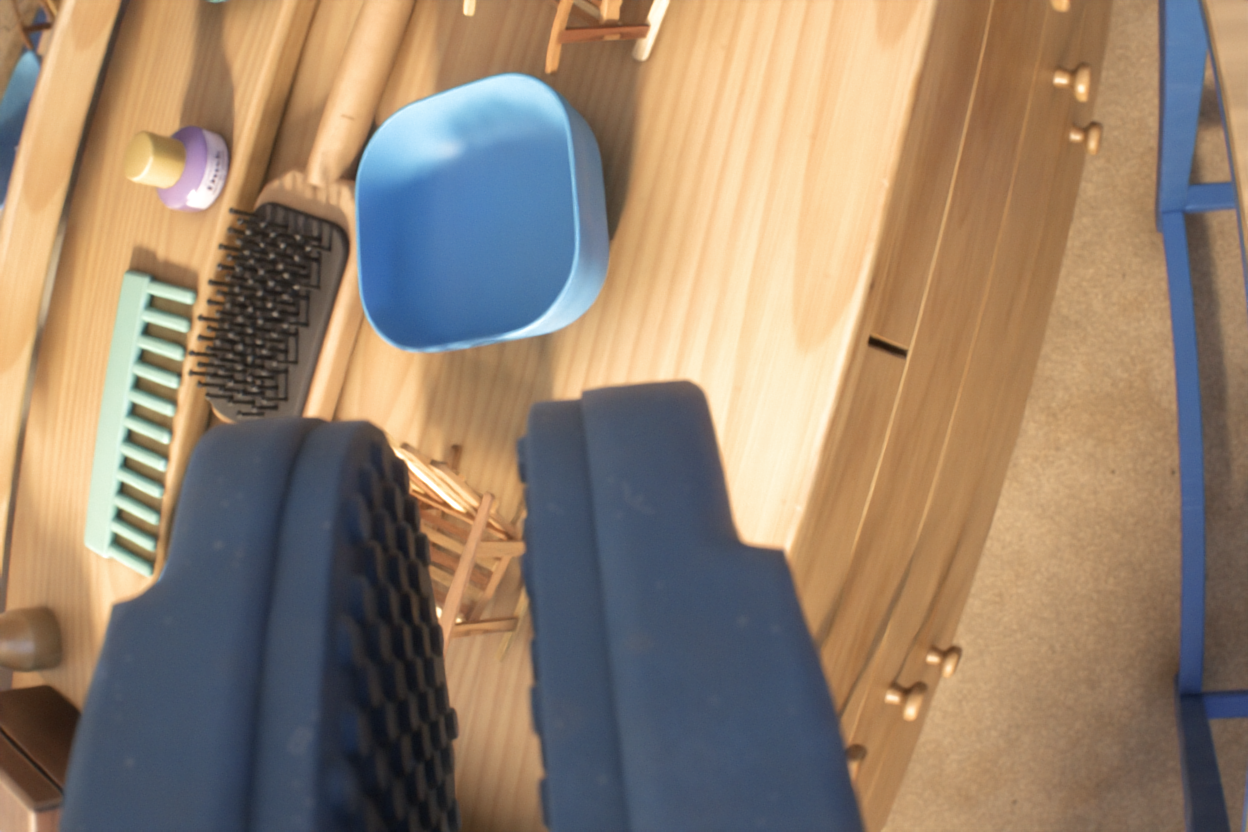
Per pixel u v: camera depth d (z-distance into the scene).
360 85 0.445
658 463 0.056
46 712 0.537
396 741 0.060
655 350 0.395
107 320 0.517
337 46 0.479
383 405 0.452
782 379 0.372
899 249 0.461
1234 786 0.990
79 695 0.522
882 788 0.961
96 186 0.531
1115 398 1.088
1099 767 1.067
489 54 0.437
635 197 0.402
